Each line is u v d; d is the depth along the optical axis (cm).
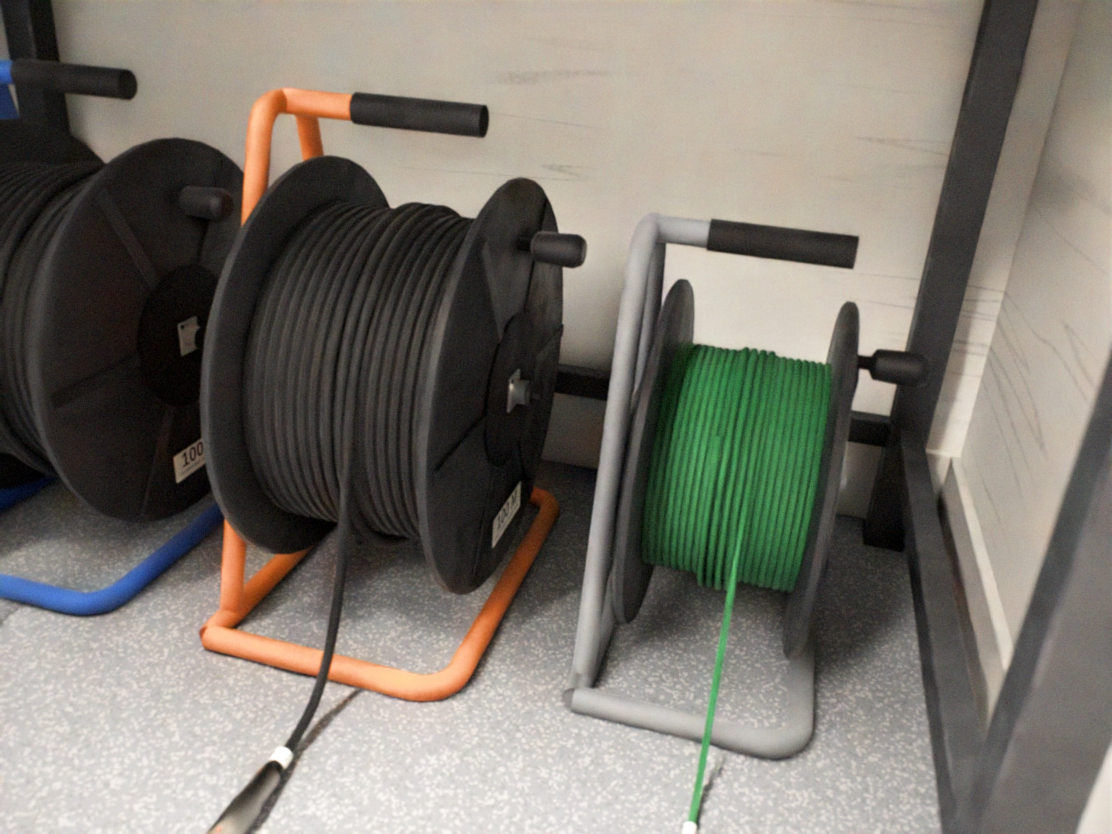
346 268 75.7
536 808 69.9
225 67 113.5
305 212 81.1
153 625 86.3
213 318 71.6
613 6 99.1
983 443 97.3
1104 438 37.3
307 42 109.5
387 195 114.2
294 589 92.7
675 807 70.8
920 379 74.2
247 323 75.2
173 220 88.7
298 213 80.0
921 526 81.8
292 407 74.9
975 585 85.7
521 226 81.1
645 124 102.9
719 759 75.6
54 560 94.6
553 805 70.3
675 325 76.2
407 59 107.2
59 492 106.5
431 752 74.3
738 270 106.3
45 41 112.5
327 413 73.4
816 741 78.1
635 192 106.0
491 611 87.9
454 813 69.0
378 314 73.4
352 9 106.6
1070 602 39.0
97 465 84.1
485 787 71.4
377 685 79.1
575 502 111.8
